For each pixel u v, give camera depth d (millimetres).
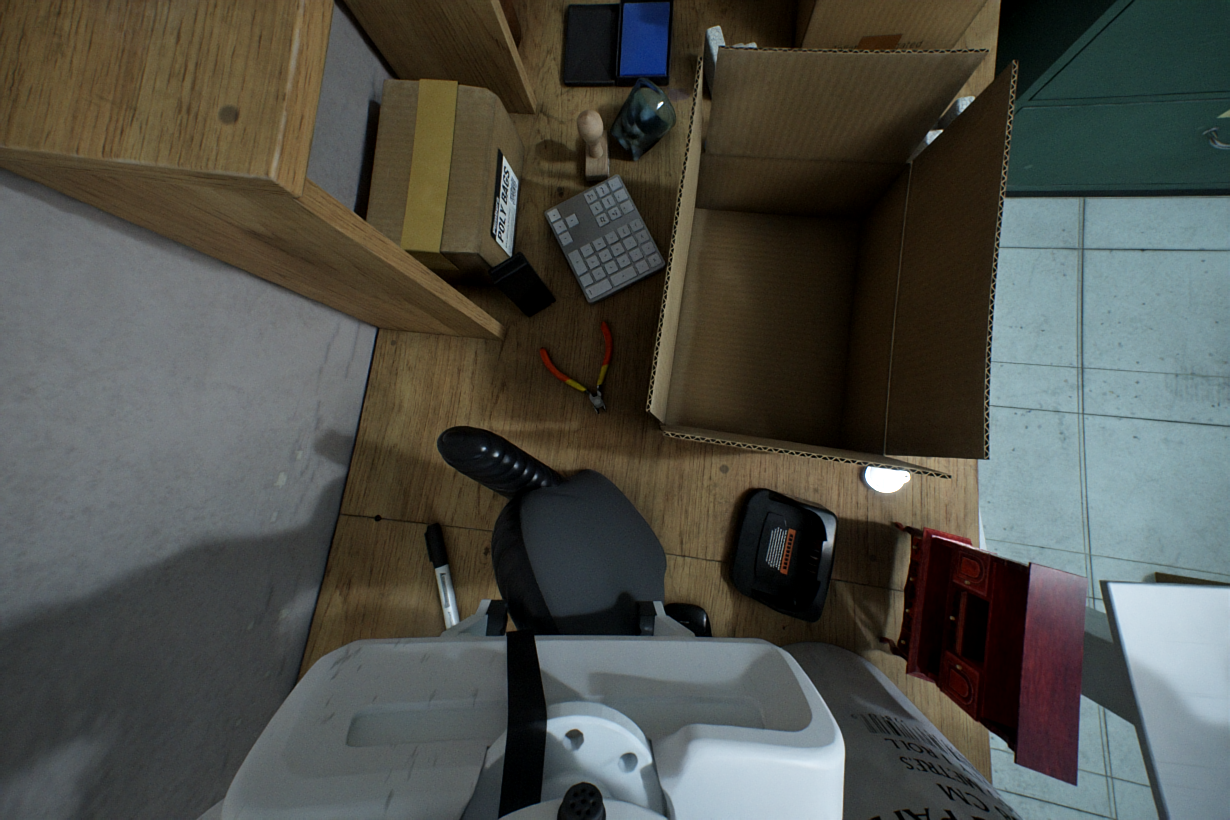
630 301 593
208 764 479
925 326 398
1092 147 1208
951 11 543
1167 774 507
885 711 387
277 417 494
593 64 645
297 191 260
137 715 411
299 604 555
